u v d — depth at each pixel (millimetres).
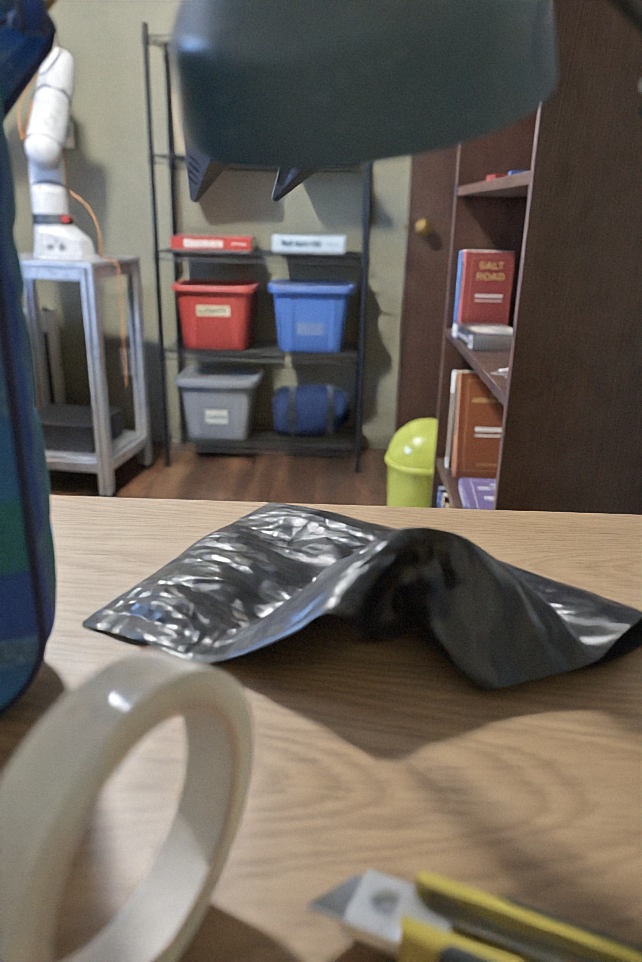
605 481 1084
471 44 190
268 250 2922
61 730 179
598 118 921
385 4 183
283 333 2780
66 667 370
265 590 439
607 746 322
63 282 3020
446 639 360
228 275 2985
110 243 2960
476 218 1623
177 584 432
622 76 905
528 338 1018
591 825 280
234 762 237
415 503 2113
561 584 435
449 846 270
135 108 2788
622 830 278
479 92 197
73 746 175
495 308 1626
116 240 2955
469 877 257
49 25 299
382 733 328
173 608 409
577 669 377
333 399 2887
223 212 2903
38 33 272
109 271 2423
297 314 2747
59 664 372
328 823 279
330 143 199
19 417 282
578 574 477
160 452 3094
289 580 451
